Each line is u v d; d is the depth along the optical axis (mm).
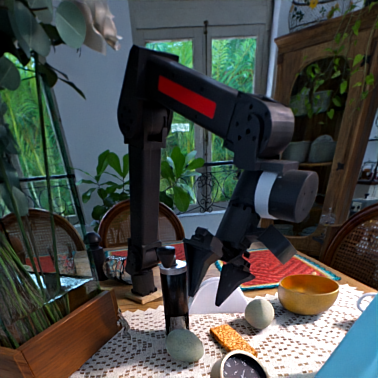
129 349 543
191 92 386
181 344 459
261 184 374
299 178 345
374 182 2611
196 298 628
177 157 2159
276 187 361
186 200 2322
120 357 527
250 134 346
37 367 384
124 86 440
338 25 1778
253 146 350
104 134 2407
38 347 380
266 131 338
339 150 2086
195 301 631
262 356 494
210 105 376
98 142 2434
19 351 354
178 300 500
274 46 2247
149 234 622
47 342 393
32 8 259
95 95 2253
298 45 1953
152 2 2094
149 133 487
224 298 488
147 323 629
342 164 2115
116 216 1298
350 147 2035
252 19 2210
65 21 266
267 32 2265
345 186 2220
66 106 2267
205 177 2739
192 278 422
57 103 2250
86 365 508
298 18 2037
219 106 367
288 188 352
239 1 2153
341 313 603
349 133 2012
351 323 569
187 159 2297
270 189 367
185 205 2332
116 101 2292
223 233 412
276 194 363
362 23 1714
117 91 2257
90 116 2324
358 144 2090
